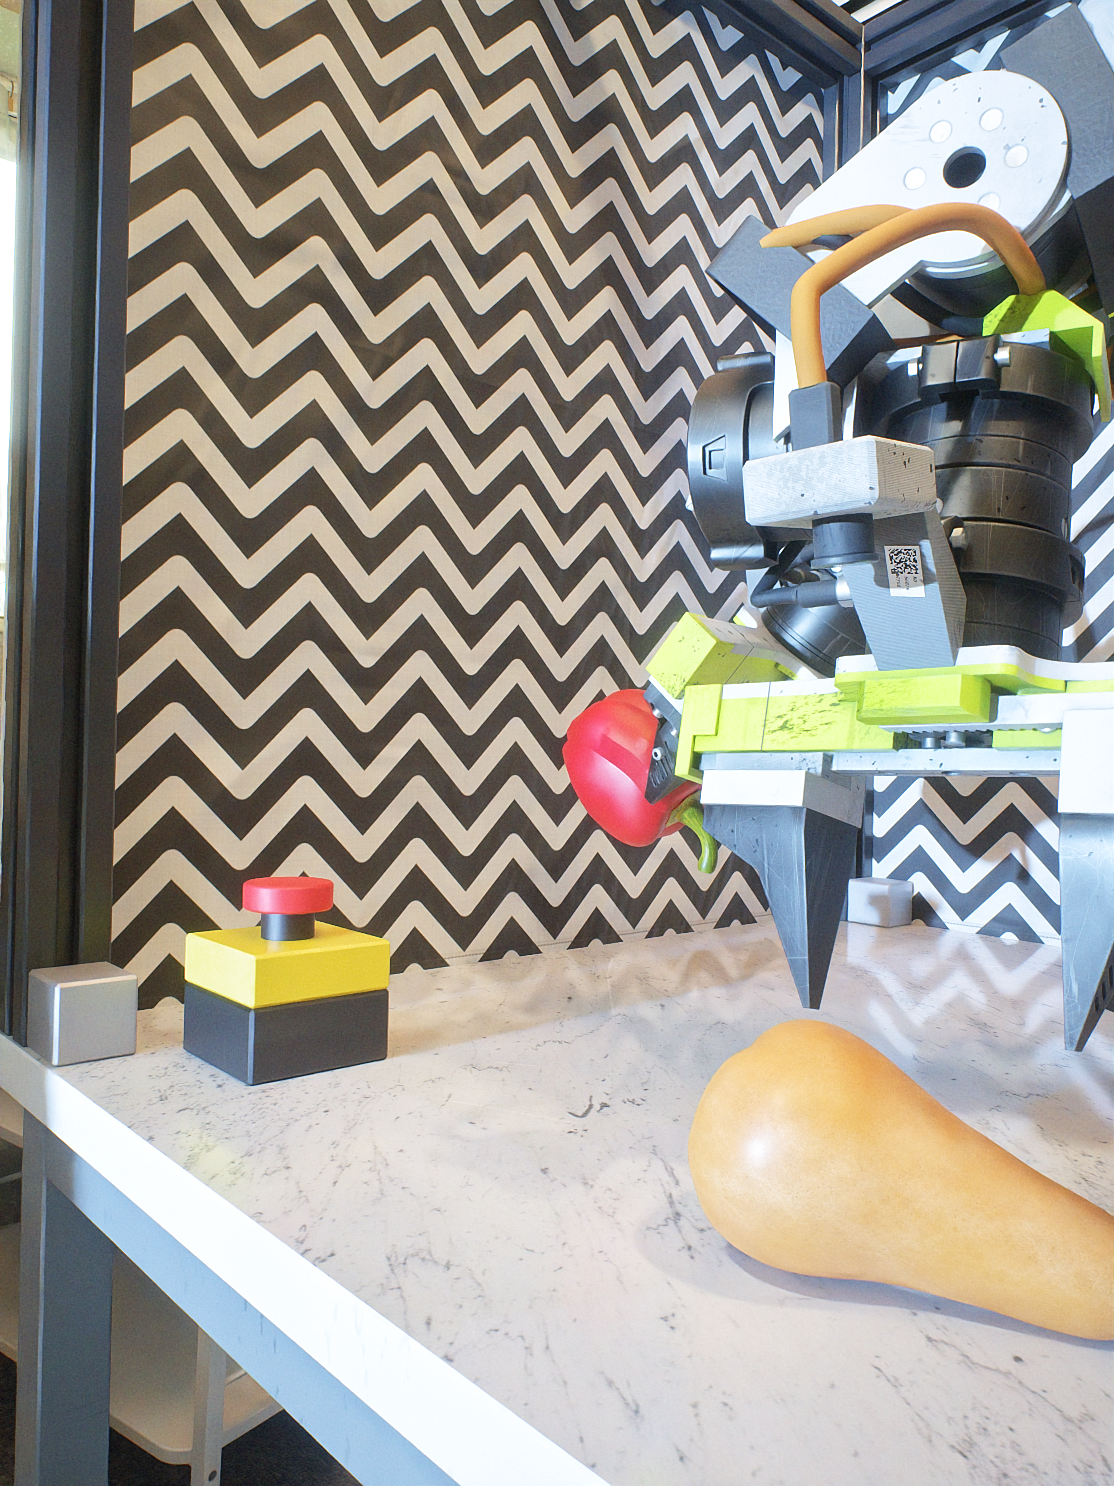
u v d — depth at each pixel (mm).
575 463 780
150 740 583
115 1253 1430
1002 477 318
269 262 625
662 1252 316
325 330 648
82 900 523
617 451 807
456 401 711
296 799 639
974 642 310
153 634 583
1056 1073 502
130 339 574
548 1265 306
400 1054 509
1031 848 856
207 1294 376
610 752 575
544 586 762
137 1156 399
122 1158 410
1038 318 329
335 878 656
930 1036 563
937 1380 254
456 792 714
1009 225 306
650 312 828
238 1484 1262
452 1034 546
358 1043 490
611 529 804
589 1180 367
